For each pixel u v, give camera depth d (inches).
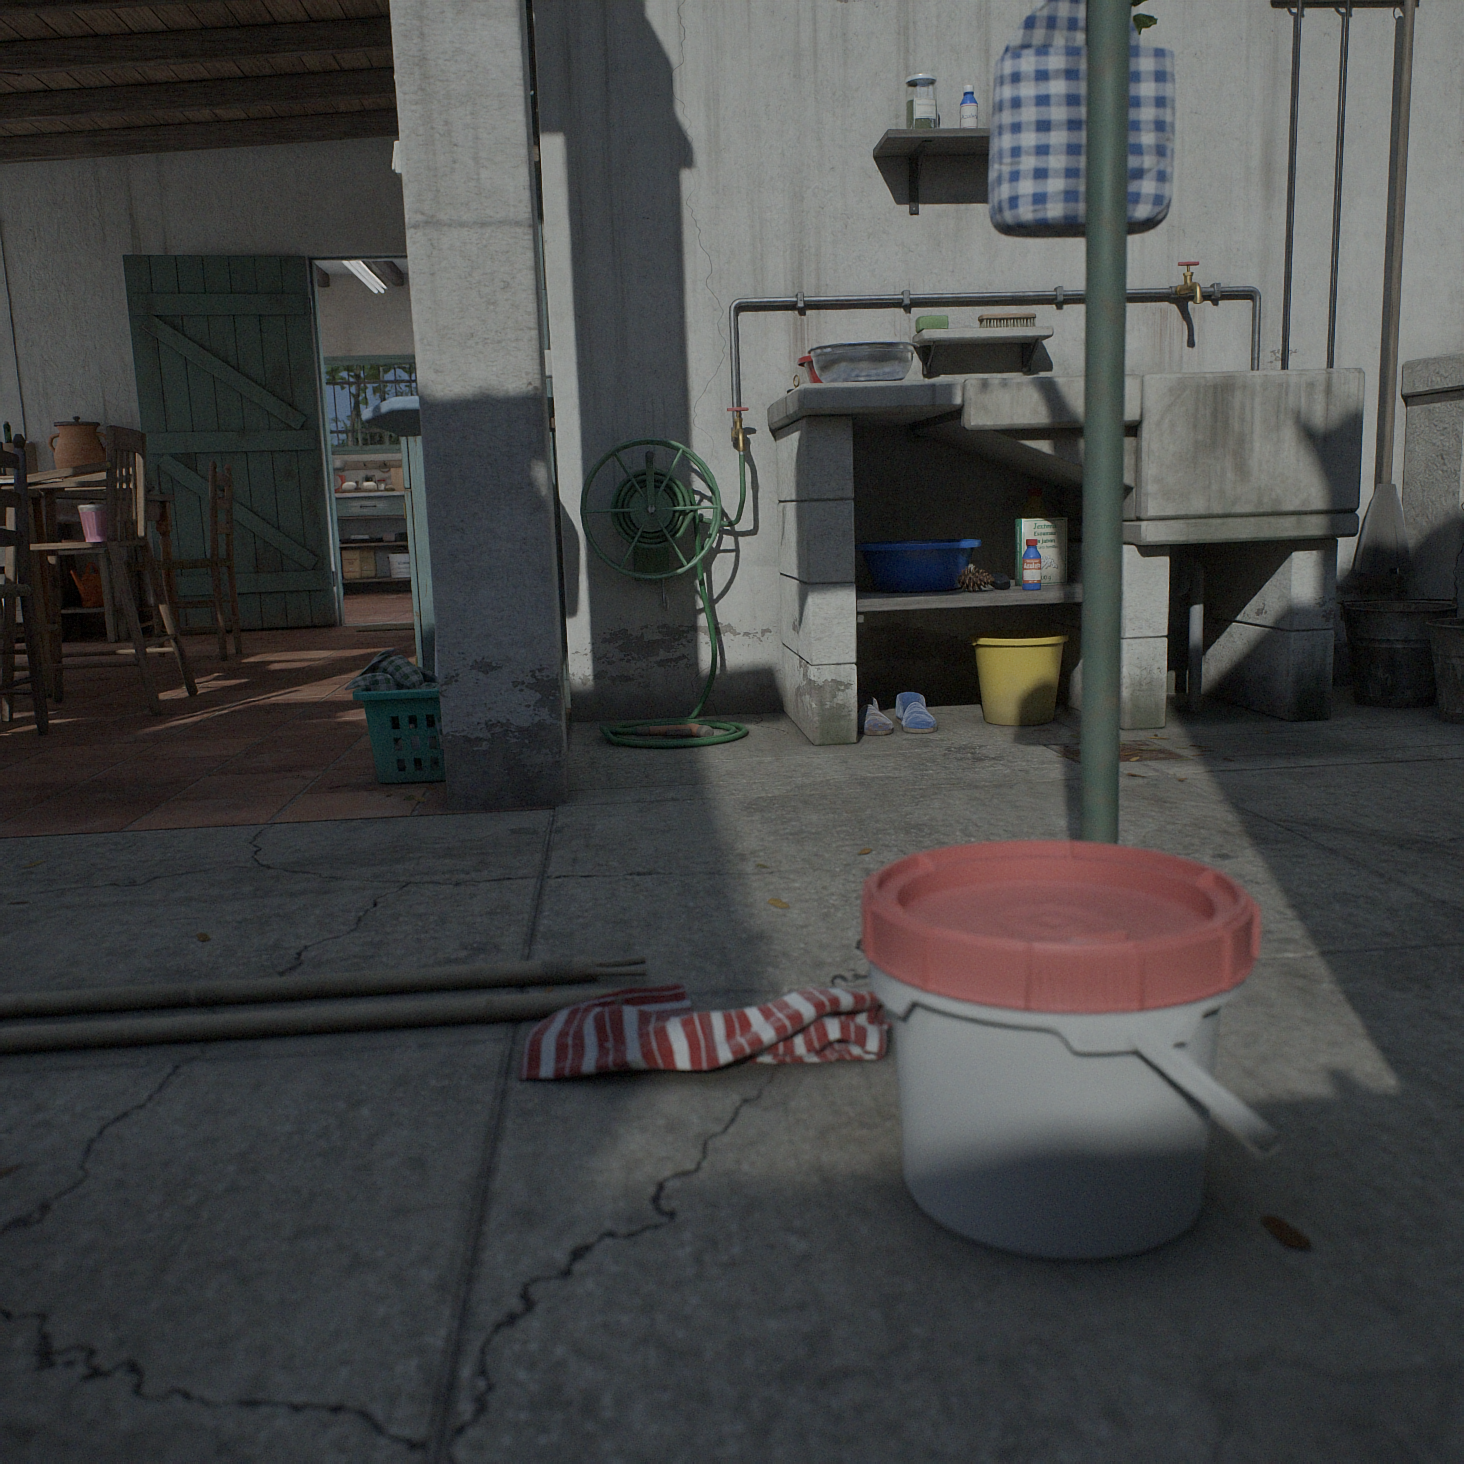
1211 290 149.40
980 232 147.42
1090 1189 40.81
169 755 139.43
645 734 138.45
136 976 70.91
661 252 144.80
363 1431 34.85
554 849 94.61
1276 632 136.93
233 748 142.38
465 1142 50.75
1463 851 85.77
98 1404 36.30
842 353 126.36
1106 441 62.36
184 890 87.38
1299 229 150.34
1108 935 39.38
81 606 291.59
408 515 157.58
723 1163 48.42
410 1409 35.64
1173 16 145.39
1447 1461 32.40
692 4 140.93
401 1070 57.59
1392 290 148.77
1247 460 128.08
